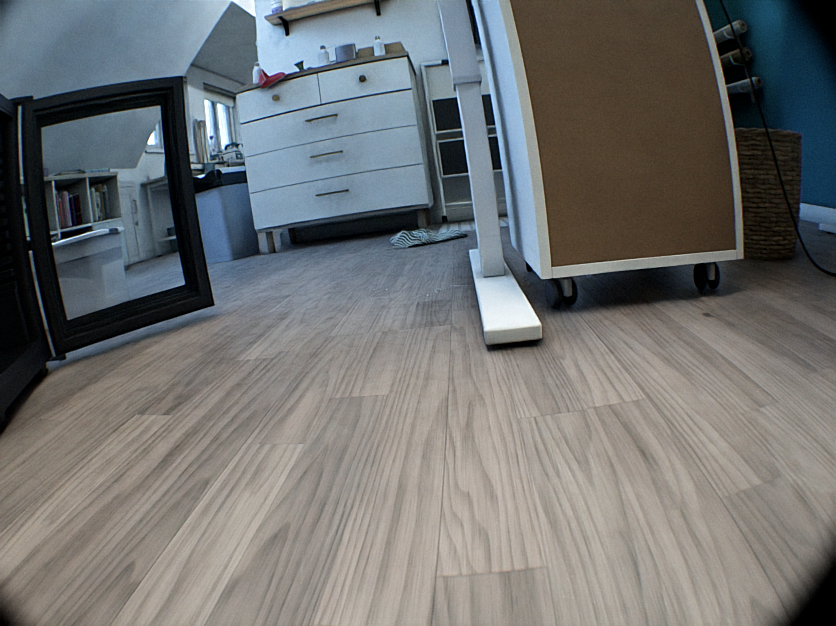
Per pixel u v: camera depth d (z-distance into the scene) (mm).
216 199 2177
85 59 2253
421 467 356
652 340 520
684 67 536
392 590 229
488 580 226
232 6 3426
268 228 2196
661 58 539
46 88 2073
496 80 784
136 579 233
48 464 383
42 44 1772
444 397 475
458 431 403
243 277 1571
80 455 407
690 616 154
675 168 582
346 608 217
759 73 1373
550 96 582
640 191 599
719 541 197
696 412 343
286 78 1974
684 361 444
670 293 692
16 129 643
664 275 810
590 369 478
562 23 549
